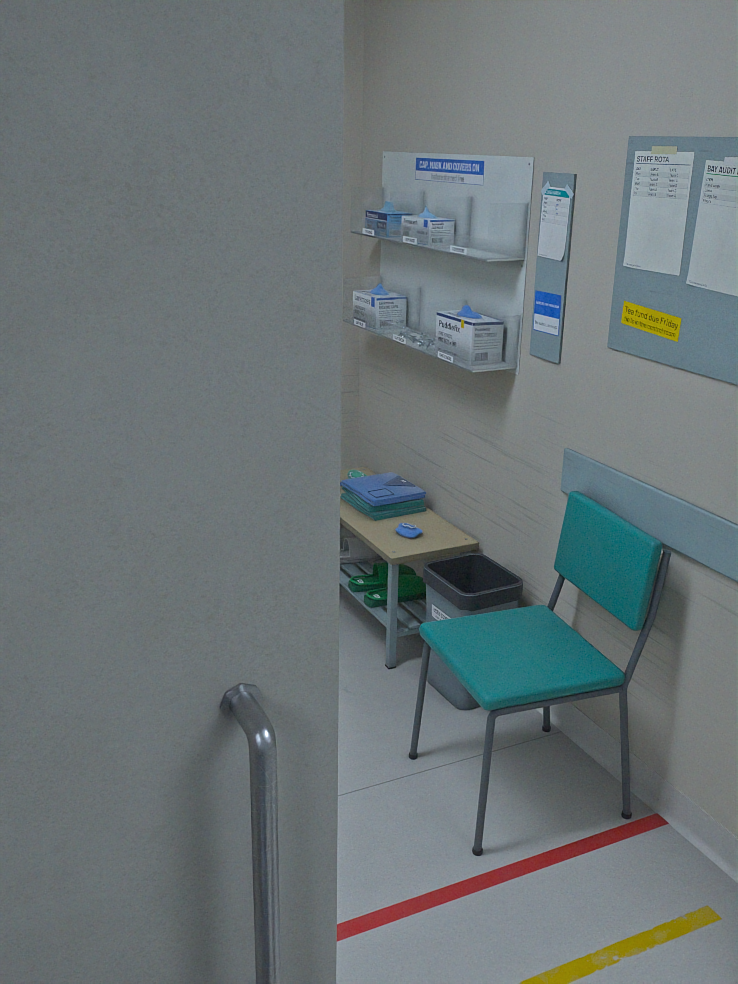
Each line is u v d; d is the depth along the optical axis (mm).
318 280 687
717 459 2396
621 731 2641
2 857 723
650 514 2617
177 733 755
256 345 682
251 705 747
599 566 2684
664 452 2561
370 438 4190
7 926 744
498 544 3368
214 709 763
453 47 3201
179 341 657
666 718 2698
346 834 2652
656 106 2420
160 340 651
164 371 659
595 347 2757
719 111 2244
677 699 2646
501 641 2717
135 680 724
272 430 708
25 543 655
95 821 748
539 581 3171
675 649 2626
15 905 741
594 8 2573
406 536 3457
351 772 2912
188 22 596
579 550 2775
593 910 2404
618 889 2473
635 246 2541
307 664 788
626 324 2614
